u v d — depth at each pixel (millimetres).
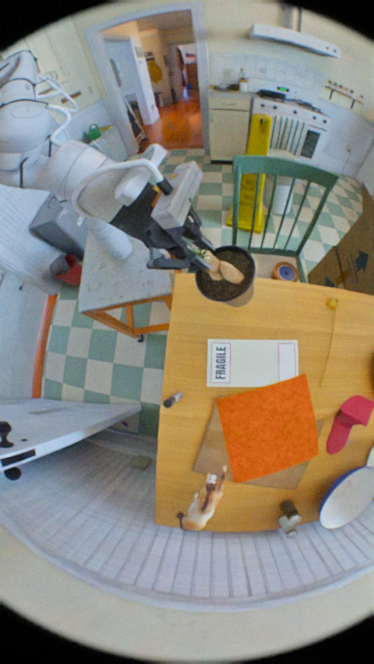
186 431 418
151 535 313
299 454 372
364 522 214
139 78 1191
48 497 330
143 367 1212
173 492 378
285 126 927
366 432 362
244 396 424
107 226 483
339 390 406
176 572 183
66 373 1241
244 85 739
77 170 126
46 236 1050
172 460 402
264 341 454
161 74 1778
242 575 168
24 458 263
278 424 398
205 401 433
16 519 166
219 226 1430
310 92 648
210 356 455
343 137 1074
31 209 901
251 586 127
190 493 375
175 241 243
